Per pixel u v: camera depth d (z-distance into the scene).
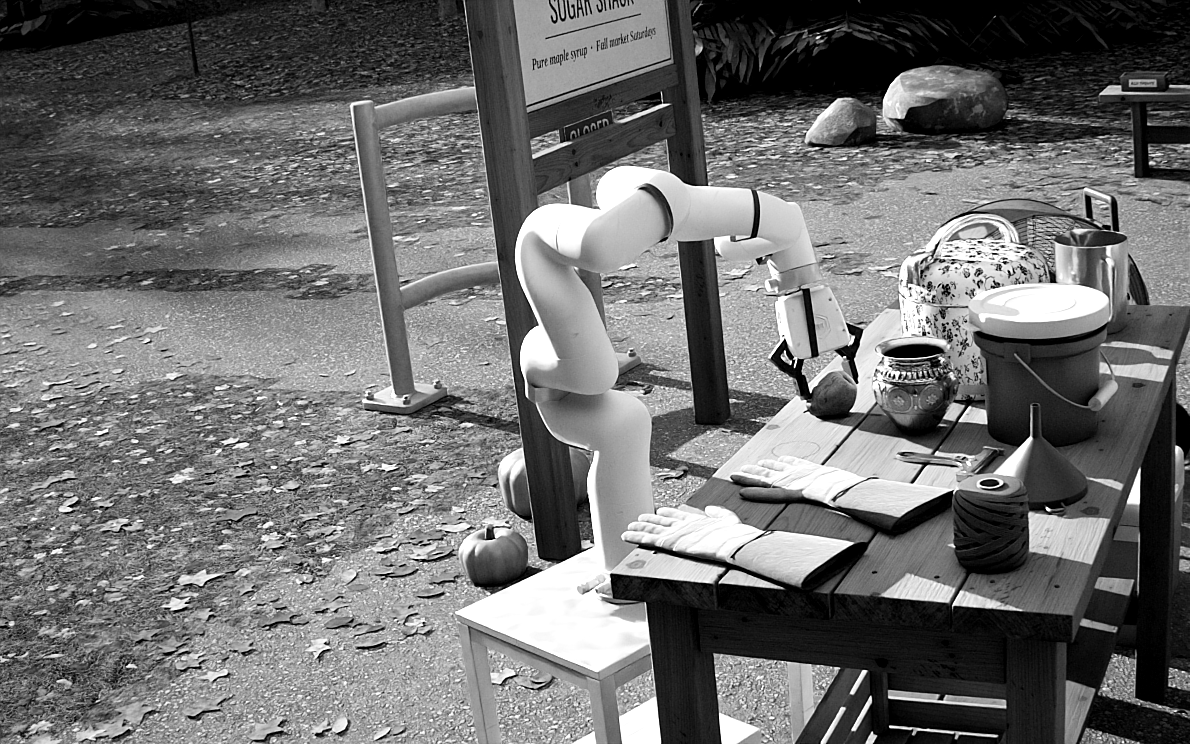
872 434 2.343
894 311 2.978
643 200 2.125
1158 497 2.832
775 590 1.873
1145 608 2.910
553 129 3.911
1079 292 2.252
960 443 2.261
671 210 2.154
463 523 4.320
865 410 2.451
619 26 4.236
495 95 3.666
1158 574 2.877
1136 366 2.496
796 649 1.942
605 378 2.223
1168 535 2.845
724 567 1.948
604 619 2.274
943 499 2.053
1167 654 2.938
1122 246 2.639
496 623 2.301
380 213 5.248
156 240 9.268
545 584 2.417
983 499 1.805
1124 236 2.689
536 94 3.843
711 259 4.766
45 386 6.268
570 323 2.170
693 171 4.644
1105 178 7.865
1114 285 2.593
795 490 2.121
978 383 2.400
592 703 2.153
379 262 5.298
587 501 4.380
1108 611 2.855
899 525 1.996
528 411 3.906
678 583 1.930
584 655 2.170
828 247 7.010
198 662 3.633
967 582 1.818
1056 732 1.801
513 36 3.668
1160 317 2.742
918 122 9.636
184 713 3.379
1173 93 7.581
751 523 2.072
